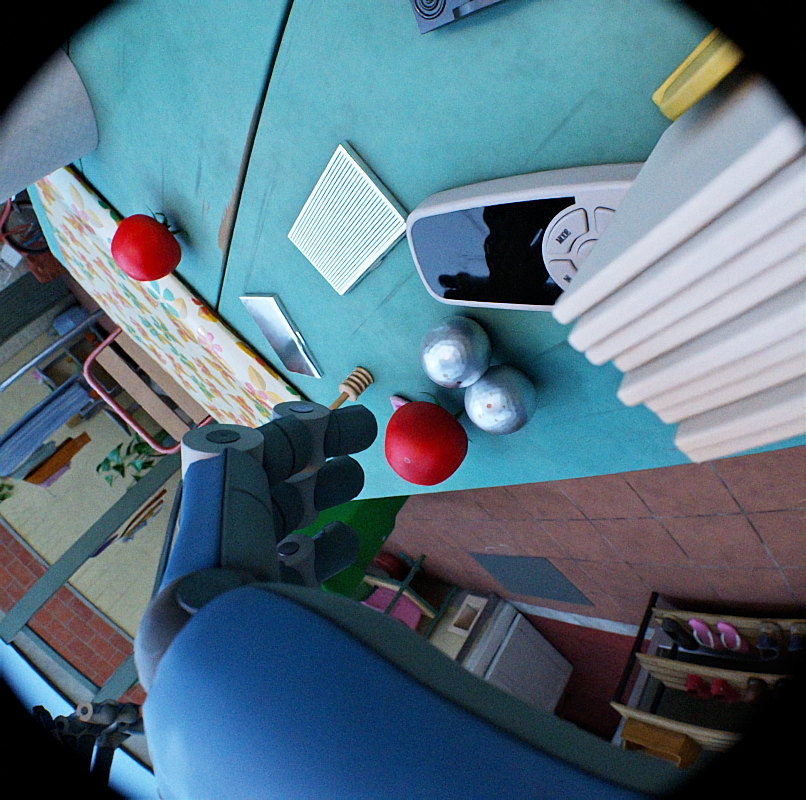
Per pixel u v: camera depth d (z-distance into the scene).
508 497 1.929
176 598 0.070
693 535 1.354
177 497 0.122
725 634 1.449
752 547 1.218
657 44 0.115
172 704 0.055
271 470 0.146
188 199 0.346
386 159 0.209
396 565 4.015
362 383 0.363
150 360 1.239
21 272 3.813
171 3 0.206
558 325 0.219
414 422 0.291
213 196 0.321
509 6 0.132
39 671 4.126
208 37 0.213
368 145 0.209
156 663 0.064
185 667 0.058
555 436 0.282
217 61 0.222
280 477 0.152
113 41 0.255
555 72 0.140
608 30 0.121
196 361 0.655
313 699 0.050
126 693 4.517
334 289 0.314
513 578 2.591
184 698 0.055
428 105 0.177
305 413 0.174
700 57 0.084
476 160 0.183
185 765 0.050
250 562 0.085
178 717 0.054
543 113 0.153
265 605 0.064
